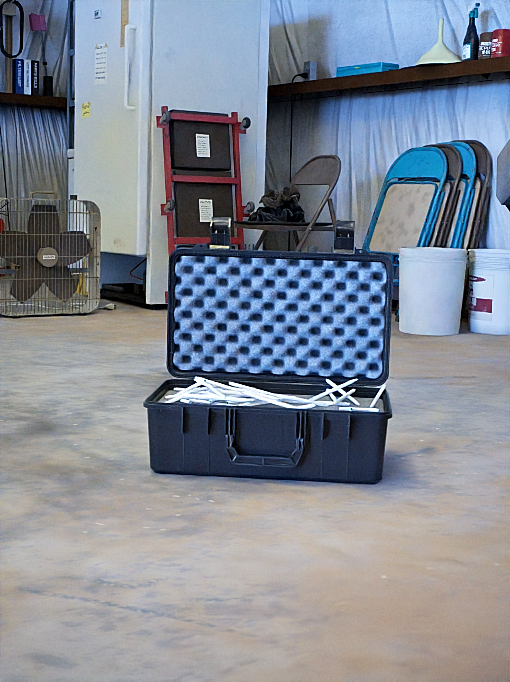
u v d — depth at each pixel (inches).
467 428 107.25
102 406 112.99
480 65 192.12
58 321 187.60
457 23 207.04
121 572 63.24
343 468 84.36
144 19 201.50
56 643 52.94
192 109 209.51
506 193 38.94
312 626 56.02
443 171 204.56
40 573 62.66
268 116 262.27
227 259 95.35
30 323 183.52
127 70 202.72
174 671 50.20
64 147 301.86
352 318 94.97
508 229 199.05
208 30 209.23
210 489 81.93
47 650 52.09
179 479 84.57
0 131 280.17
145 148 205.06
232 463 84.04
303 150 250.70
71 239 198.02
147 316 199.59
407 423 108.85
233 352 95.52
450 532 72.88
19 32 290.37
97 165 219.49
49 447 93.97
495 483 86.17
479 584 62.98
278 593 60.61
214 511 76.18
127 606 58.01
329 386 94.53
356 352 94.90
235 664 51.16
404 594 61.02
